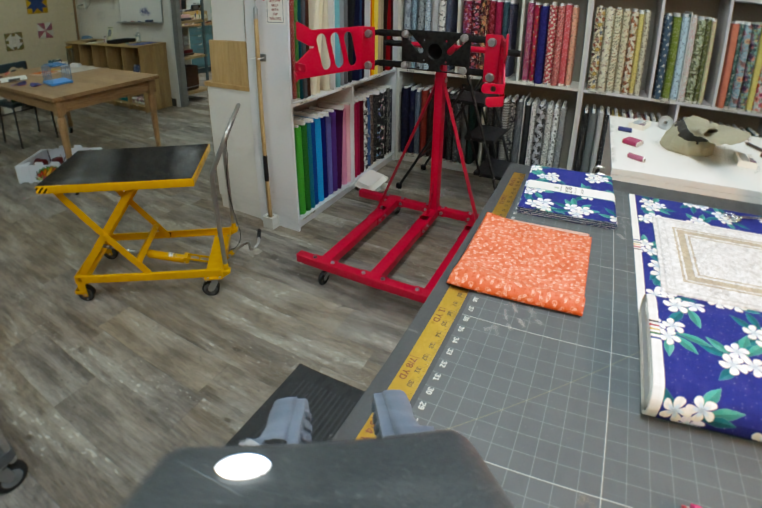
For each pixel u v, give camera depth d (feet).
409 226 8.860
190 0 25.294
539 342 1.950
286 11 7.194
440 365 1.825
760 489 1.174
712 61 8.915
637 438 1.418
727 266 2.436
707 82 9.158
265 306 6.374
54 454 3.687
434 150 8.286
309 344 5.680
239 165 8.783
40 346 5.041
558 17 9.497
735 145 4.490
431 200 8.520
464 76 10.824
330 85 8.945
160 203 9.340
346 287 6.924
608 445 1.403
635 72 9.134
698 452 1.331
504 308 2.193
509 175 3.879
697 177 3.607
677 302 1.944
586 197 3.326
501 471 1.334
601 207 3.162
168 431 4.169
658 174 3.674
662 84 8.916
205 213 9.034
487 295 2.297
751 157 3.928
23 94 9.097
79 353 5.042
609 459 1.347
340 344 5.711
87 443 3.867
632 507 1.171
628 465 1.316
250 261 7.478
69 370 4.749
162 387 4.735
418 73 12.372
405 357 1.870
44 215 8.406
